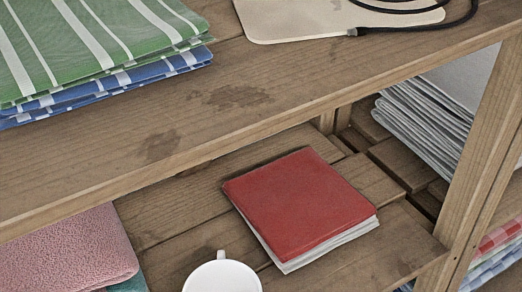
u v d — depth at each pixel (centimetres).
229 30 54.1
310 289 81.6
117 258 65.0
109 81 44.6
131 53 44.2
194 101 45.2
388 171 102.3
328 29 53.6
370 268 84.6
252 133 43.3
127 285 67.2
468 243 89.9
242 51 51.2
